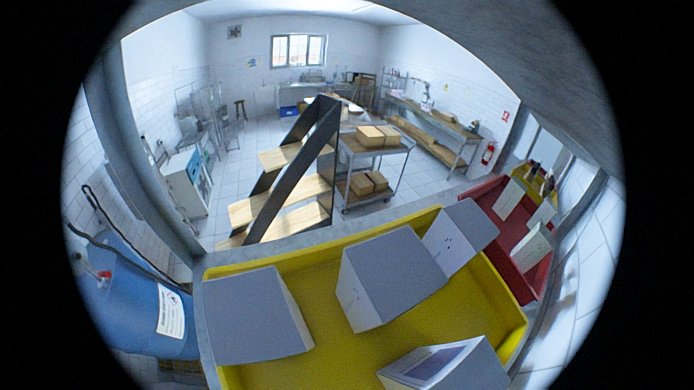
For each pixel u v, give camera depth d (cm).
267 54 339.9
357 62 449.2
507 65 12.8
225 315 8.0
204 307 7.8
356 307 13.9
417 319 19.0
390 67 419.3
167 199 14.8
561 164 104.8
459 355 7.1
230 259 23.6
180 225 17.9
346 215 205.0
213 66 289.9
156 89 102.8
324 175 138.3
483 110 228.5
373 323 10.7
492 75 181.6
